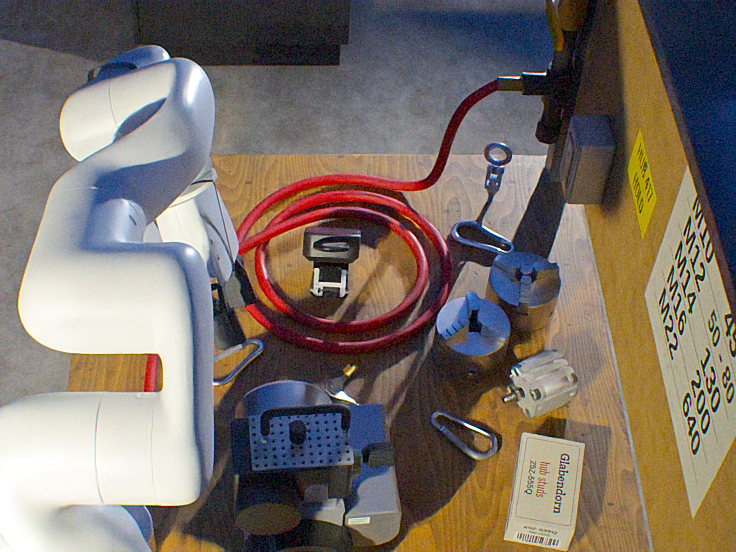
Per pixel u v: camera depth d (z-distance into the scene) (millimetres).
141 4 3250
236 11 3284
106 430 934
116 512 1015
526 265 1812
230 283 1392
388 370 1753
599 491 1644
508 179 1998
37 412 943
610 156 1649
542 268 1785
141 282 947
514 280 1794
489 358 1719
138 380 1723
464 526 1603
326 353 1767
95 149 1168
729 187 912
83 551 969
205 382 958
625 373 1610
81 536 971
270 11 3290
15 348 2815
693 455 1335
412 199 1960
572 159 1669
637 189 1548
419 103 3385
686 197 1359
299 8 3287
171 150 1086
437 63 3493
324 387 1727
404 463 1659
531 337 1801
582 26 1766
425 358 1769
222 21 3306
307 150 3253
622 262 1623
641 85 1526
